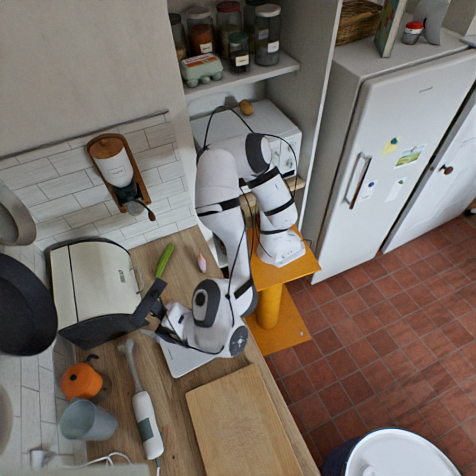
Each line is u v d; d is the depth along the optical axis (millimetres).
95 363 1036
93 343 1045
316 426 1670
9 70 714
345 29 1129
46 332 687
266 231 1182
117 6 708
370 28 1178
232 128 1378
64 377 866
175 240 1335
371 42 1182
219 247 1910
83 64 765
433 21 1083
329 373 1826
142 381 993
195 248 1302
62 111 824
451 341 1895
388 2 1047
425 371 1802
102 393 939
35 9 656
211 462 837
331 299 2110
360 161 1277
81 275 1039
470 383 1750
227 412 907
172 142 1021
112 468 310
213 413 907
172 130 989
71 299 979
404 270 2213
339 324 2002
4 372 689
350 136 1183
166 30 783
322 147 1386
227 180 691
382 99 1059
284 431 870
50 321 710
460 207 2326
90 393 881
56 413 823
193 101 1440
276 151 1357
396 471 986
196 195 706
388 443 1031
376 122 1135
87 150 908
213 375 991
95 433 912
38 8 657
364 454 1018
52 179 946
